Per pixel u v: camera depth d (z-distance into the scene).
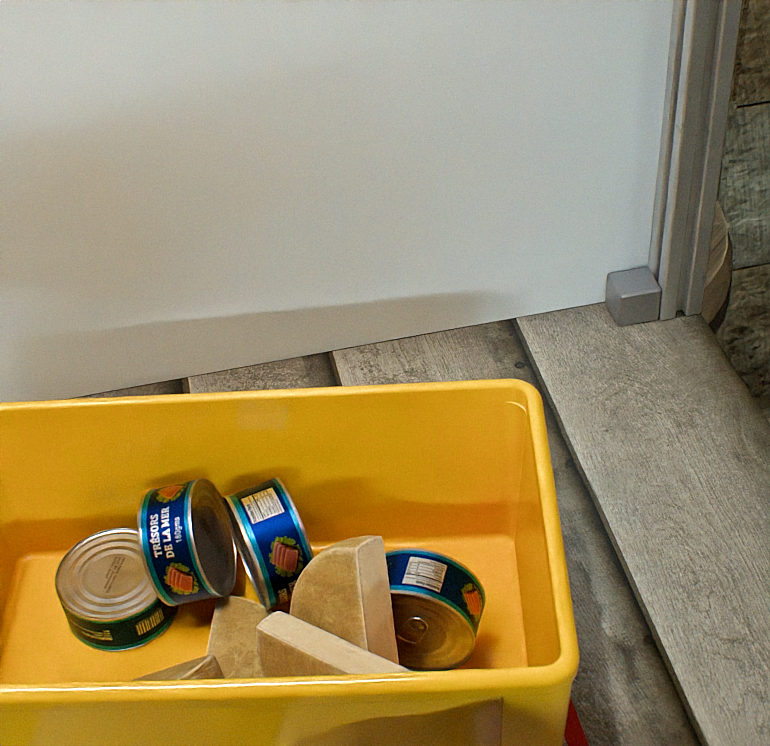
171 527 0.857
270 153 0.987
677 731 0.829
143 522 0.864
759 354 2.171
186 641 0.905
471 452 0.903
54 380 1.091
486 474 0.917
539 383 1.088
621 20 0.971
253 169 0.993
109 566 0.912
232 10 0.901
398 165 1.019
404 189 1.036
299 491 0.928
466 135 1.013
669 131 1.032
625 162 1.063
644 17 0.973
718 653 0.872
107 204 0.986
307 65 0.943
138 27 0.894
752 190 1.923
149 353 1.094
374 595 0.807
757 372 2.201
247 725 0.732
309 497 0.932
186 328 1.084
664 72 1.011
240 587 0.939
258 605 0.890
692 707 0.841
